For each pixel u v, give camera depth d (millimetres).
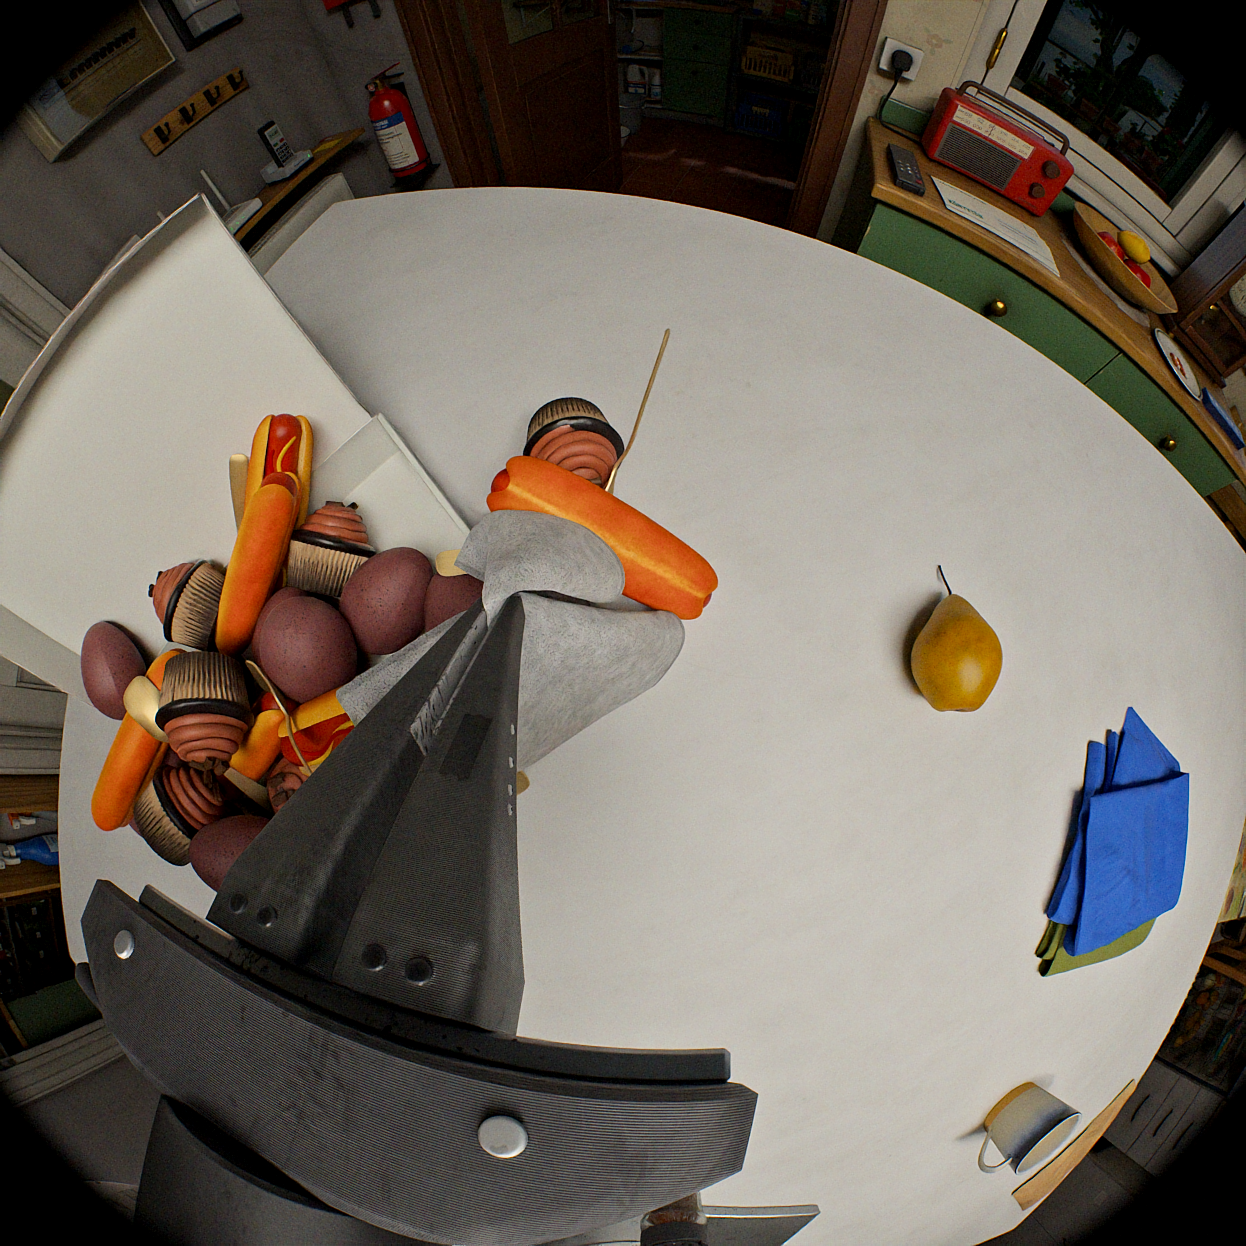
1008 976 222
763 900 258
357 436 289
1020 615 286
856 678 284
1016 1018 209
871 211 462
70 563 171
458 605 241
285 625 203
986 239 379
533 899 264
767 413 325
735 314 347
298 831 69
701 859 266
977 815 259
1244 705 236
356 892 69
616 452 281
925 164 419
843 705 281
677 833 270
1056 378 335
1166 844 194
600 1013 244
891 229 463
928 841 258
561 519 223
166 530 222
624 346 342
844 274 360
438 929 56
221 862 169
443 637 130
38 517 137
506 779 95
